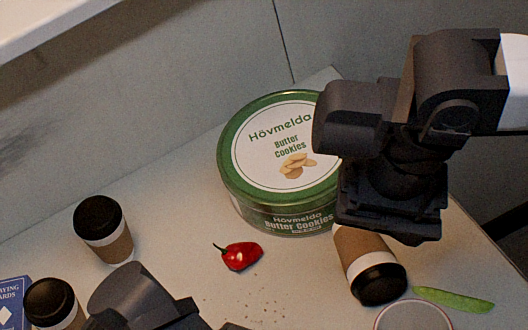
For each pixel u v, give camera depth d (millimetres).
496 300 1083
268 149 1212
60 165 1297
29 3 1021
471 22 1430
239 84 1326
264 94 1360
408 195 888
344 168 919
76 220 1198
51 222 1349
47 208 1346
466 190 1756
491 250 1121
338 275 1161
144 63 1229
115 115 1273
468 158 1684
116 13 1154
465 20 1421
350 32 1341
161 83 1265
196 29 1223
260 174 1192
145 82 1252
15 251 1337
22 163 1266
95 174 1337
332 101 809
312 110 1229
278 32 1285
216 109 1342
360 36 1355
